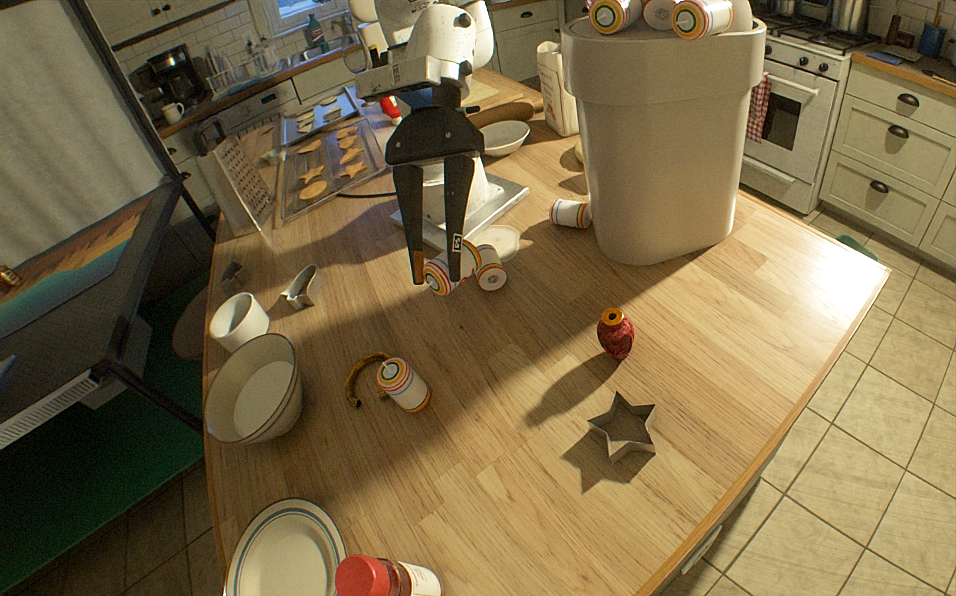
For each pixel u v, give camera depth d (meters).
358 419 0.320
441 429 0.338
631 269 0.546
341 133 0.766
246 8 1.268
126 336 0.406
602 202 0.492
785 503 1.063
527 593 0.238
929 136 1.594
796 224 0.651
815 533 0.989
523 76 2.736
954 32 1.763
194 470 0.637
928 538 0.956
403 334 0.416
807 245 0.613
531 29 2.584
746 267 0.567
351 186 0.619
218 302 0.370
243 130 1.254
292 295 0.412
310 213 0.564
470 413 0.358
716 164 0.501
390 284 0.472
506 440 0.344
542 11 2.576
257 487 0.220
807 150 1.908
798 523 1.014
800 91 1.773
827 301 0.528
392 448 0.308
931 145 1.614
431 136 0.348
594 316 0.479
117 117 0.587
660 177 0.469
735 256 0.582
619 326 0.399
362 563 0.158
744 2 0.404
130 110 0.616
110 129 0.572
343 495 0.254
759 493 1.084
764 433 0.382
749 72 0.432
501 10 2.324
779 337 0.478
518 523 0.284
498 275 0.482
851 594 0.841
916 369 1.462
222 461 0.219
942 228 1.757
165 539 0.429
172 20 0.827
